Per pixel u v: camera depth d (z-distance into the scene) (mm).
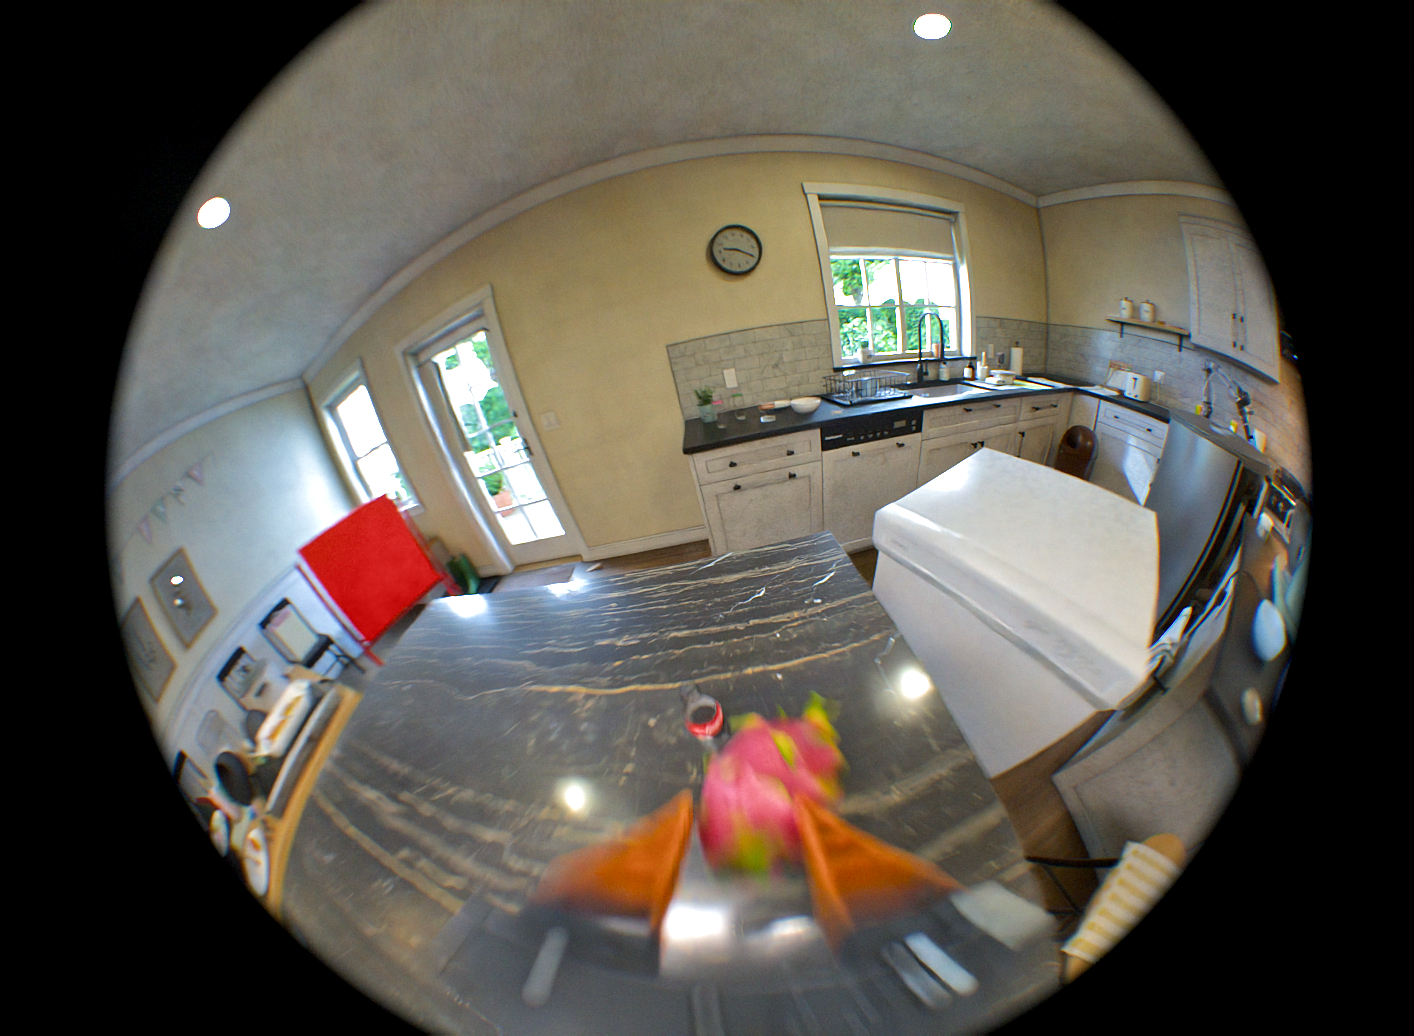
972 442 1298
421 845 155
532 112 486
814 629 510
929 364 1653
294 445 1138
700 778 315
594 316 1459
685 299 1457
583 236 1231
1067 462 1133
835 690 393
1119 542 270
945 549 461
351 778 202
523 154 713
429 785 264
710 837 78
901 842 173
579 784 313
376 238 653
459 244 1104
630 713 425
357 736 302
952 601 490
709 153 1030
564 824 254
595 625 629
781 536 1500
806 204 1199
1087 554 300
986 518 489
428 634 651
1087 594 247
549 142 703
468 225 1028
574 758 353
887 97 514
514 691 477
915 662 387
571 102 509
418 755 313
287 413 1035
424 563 1492
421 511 1925
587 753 361
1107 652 164
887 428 1247
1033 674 306
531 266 1271
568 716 425
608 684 483
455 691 471
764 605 593
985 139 542
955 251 1322
